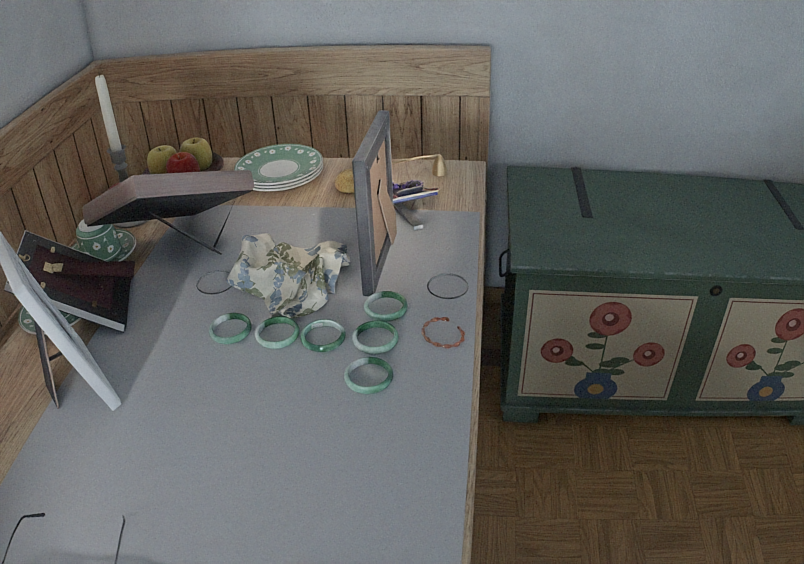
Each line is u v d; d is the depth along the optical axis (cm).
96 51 192.1
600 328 159.6
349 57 178.7
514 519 156.8
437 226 125.3
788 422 173.6
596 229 161.9
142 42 189.1
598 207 170.6
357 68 180.3
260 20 181.6
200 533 72.2
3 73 150.0
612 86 179.7
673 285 149.5
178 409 88.9
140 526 72.8
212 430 85.6
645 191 177.1
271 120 193.7
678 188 178.2
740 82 172.1
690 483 160.6
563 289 154.3
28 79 161.4
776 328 152.5
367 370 94.3
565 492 162.4
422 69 178.2
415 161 148.8
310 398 90.2
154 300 109.8
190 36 186.6
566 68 178.8
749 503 152.7
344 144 195.5
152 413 88.2
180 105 194.1
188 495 76.8
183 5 181.0
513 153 196.3
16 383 93.4
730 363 160.9
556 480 165.8
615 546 147.7
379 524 73.1
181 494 76.9
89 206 111.5
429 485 77.5
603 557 145.5
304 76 183.6
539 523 155.3
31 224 161.3
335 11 177.8
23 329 101.1
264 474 79.5
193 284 113.2
